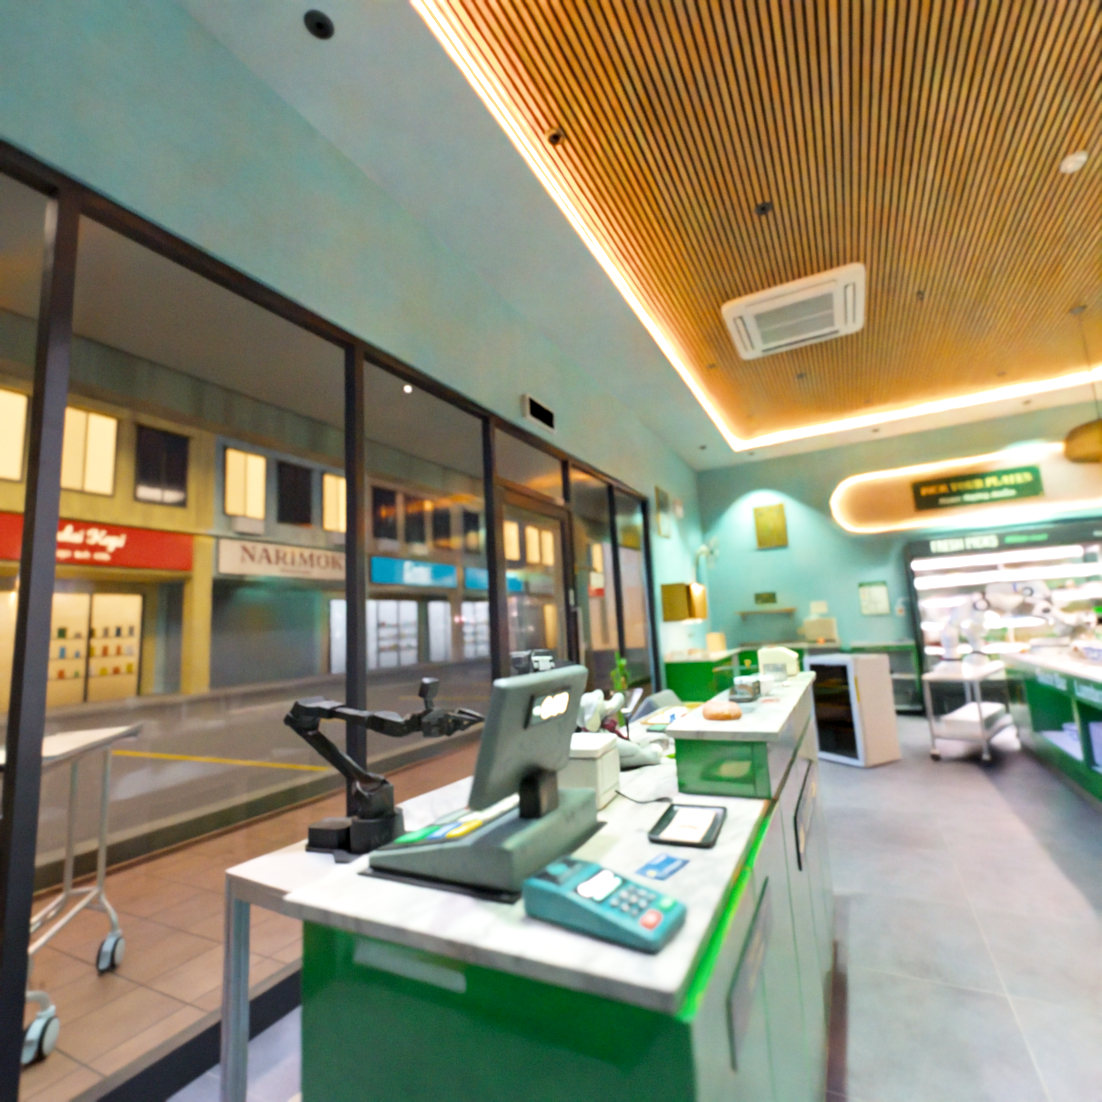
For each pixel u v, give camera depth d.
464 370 3.213
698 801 1.161
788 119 2.595
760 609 7.709
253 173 2.115
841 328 4.438
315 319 2.323
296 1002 1.914
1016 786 3.771
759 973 0.842
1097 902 2.274
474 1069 0.663
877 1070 1.508
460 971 0.684
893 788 3.887
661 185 2.940
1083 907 2.244
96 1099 1.418
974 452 6.719
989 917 2.213
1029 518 6.420
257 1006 1.797
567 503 4.274
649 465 6.214
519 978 0.648
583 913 0.680
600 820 1.065
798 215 3.246
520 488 3.666
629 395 5.419
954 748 4.881
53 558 1.465
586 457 4.655
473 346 3.325
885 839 3.028
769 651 2.200
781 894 1.112
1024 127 2.738
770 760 1.180
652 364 4.803
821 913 1.703
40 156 1.527
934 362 5.259
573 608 4.161
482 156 2.613
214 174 1.973
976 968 1.907
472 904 0.775
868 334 4.689
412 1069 0.702
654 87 2.420
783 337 4.518
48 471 1.477
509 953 0.657
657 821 1.022
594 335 4.270
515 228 3.090
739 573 7.883
